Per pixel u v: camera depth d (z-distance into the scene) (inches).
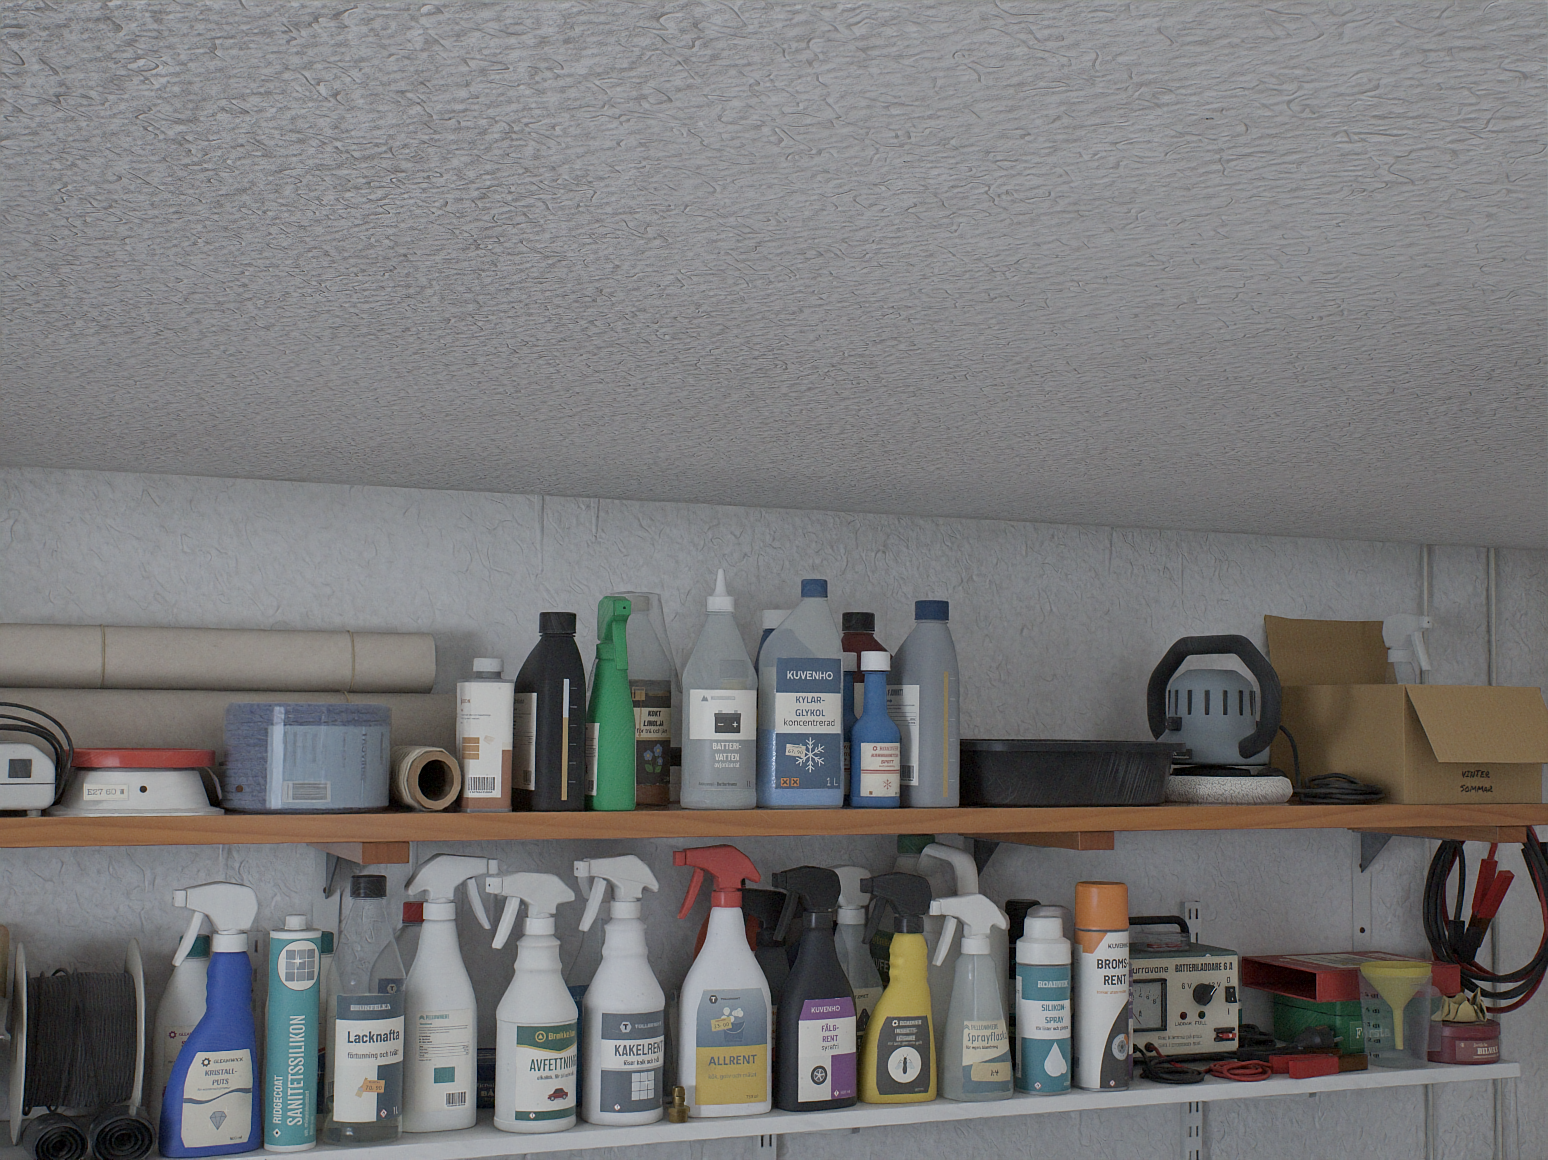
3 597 85.91
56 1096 79.68
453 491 93.91
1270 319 51.67
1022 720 105.29
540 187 41.20
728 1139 97.55
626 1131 83.94
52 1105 80.41
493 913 93.57
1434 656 116.30
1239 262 45.55
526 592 95.04
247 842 77.85
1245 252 44.61
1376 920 113.63
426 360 60.04
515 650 94.67
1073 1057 96.27
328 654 88.28
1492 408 65.82
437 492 93.61
